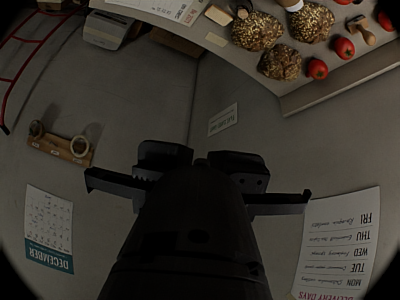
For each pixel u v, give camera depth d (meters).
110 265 0.579
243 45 0.299
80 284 0.428
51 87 0.623
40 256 0.358
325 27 0.191
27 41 0.391
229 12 0.254
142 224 0.050
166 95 1.043
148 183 0.109
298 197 0.109
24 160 0.463
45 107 0.590
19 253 0.275
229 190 0.075
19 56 0.457
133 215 0.747
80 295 0.391
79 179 0.642
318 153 0.350
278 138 0.482
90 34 0.701
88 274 0.486
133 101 0.910
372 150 0.210
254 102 0.618
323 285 0.185
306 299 0.195
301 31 0.226
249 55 0.358
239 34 0.274
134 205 0.111
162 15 0.267
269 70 0.358
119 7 0.233
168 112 1.020
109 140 0.783
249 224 0.061
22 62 0.479
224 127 0.743
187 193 0.064
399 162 0.137
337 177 0.284
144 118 0.924
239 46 0.313
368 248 0.141
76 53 0.742
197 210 0.053
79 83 0.737
